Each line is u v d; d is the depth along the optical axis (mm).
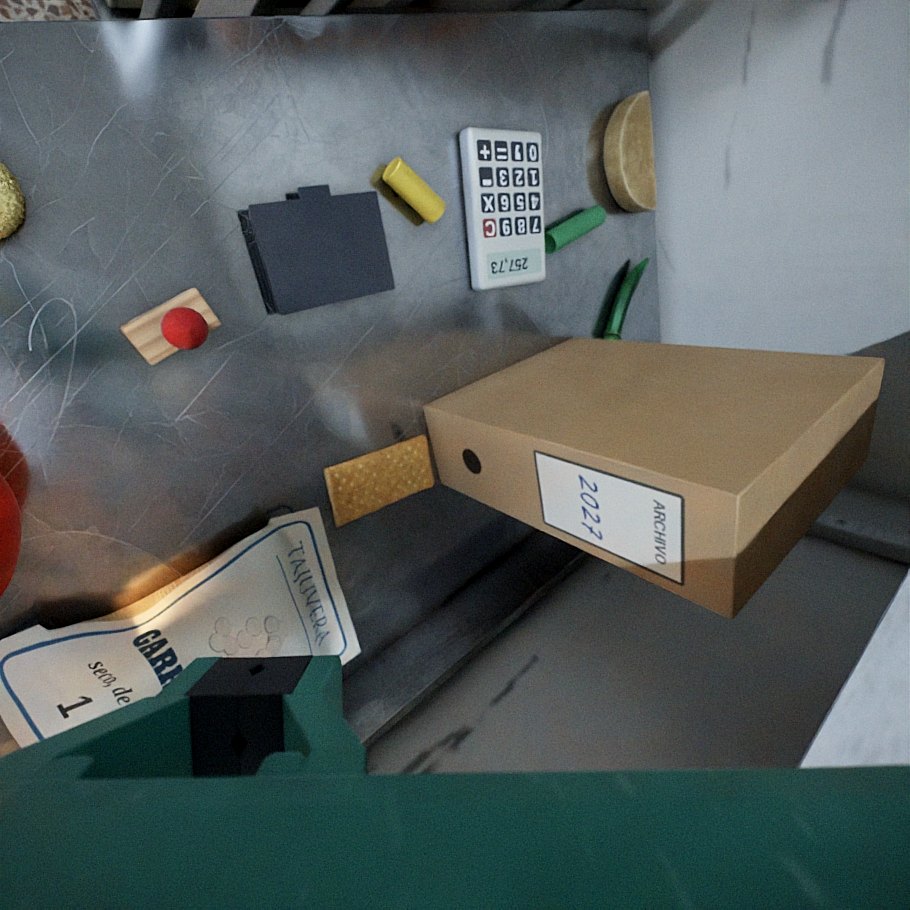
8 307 321
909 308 566
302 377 452
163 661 401
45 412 345
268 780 53
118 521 387
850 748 160
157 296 370
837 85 531
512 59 512
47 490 355
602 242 662
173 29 341
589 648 564
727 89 606
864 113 524
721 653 522
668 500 330
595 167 622
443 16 457
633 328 749
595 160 619
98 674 369
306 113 404
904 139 510
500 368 600
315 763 66
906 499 653
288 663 97
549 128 563
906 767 54
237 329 409
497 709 524
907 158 515
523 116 537
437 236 505
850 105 530
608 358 559
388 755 507
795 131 574
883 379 614
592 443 383
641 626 574
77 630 361
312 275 419
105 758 74
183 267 376
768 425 355
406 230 482
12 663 351
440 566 613
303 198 403
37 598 366
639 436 378
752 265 670
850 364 419
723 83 606
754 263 667
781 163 597
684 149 671
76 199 330
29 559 358
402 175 442
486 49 491
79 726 76
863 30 499
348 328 469
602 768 450
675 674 513
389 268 461
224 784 53
